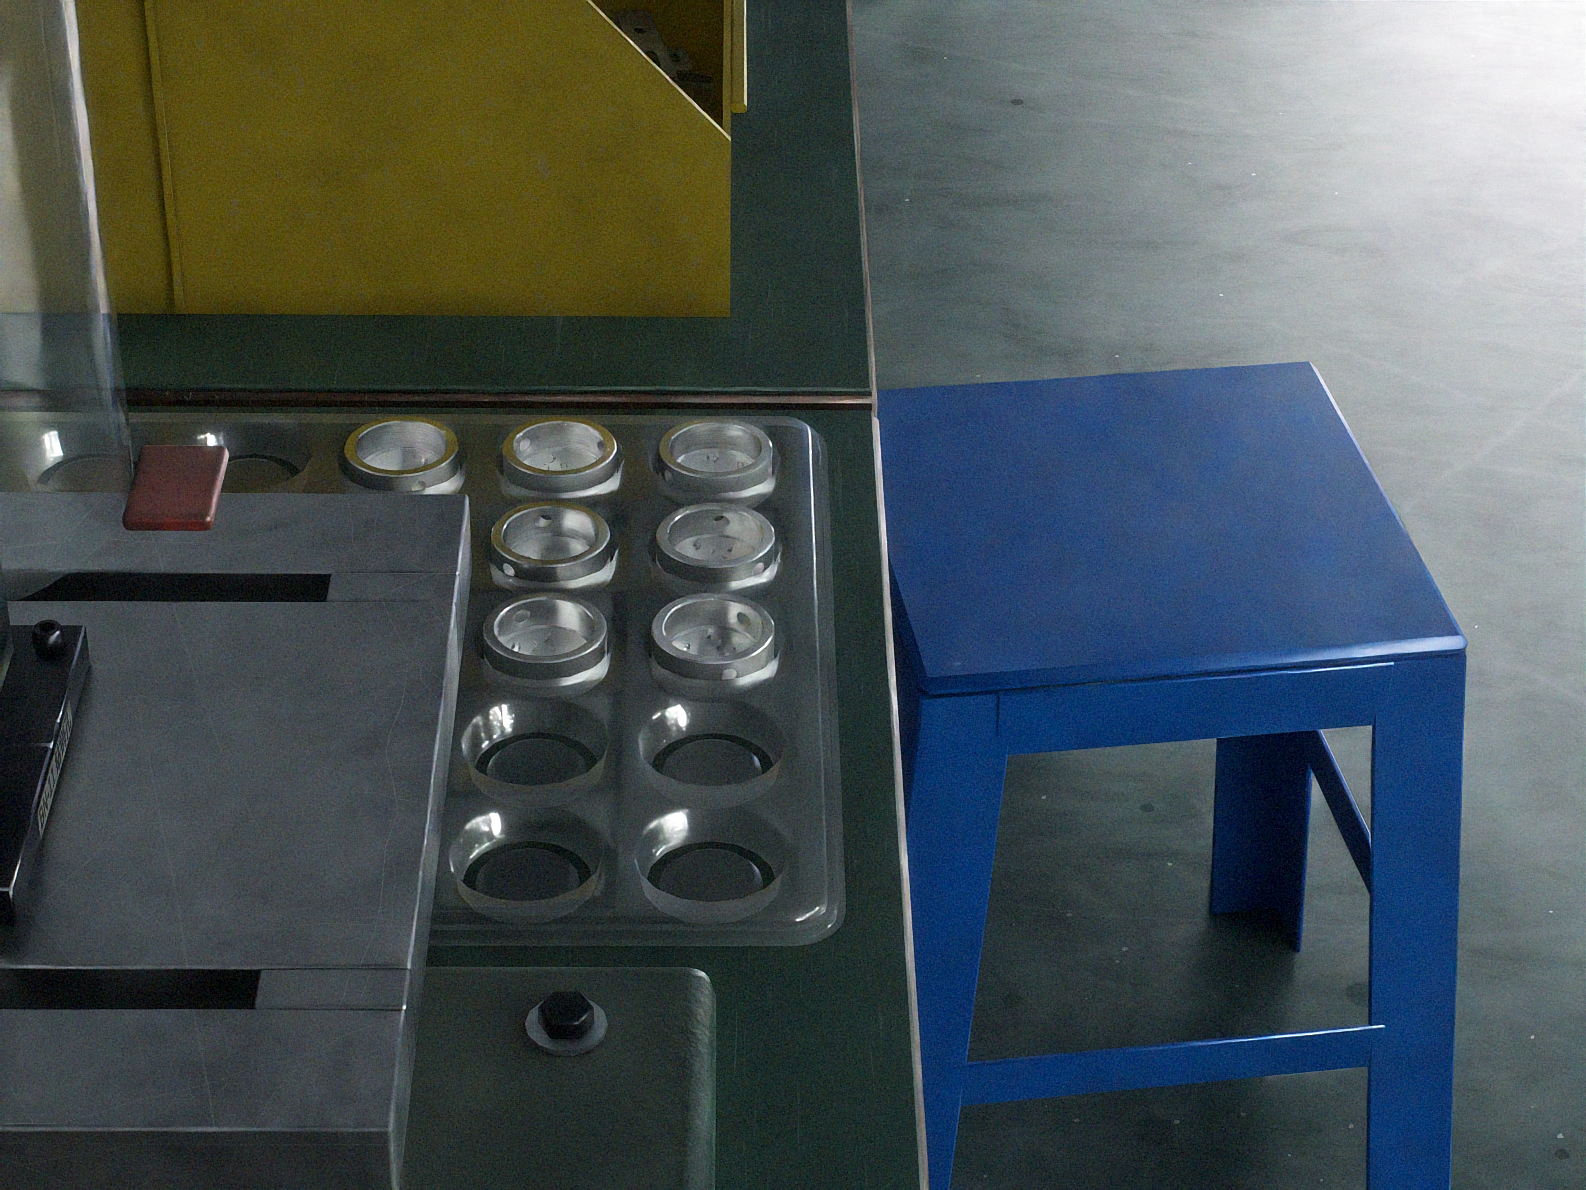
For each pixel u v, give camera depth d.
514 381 1.235
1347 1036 1.837
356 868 0.687
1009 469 1.844
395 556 0.782
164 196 1.242
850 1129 0.912
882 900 0.992
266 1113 0.627
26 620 0.758
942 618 1.725
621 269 1.265
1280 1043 1.832
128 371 1.237
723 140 1.234
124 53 1.211
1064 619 1.725
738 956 0.970
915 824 1.722
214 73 1.216
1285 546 1.785
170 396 1.231
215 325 1.266
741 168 1.379
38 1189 0.631
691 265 1.264
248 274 1.264
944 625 1.719
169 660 0.746
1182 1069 1.832
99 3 1.200
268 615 0.761
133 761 0.715
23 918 0.672
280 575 0.777
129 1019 0.648
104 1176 0.630
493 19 1.205
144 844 0.692
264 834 0.695
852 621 1.111
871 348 1.267
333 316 1.273
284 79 1.218
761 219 1.343
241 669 0.743
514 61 1.215
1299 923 2.182
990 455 1.856
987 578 1.755
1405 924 1.805
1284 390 1.919
